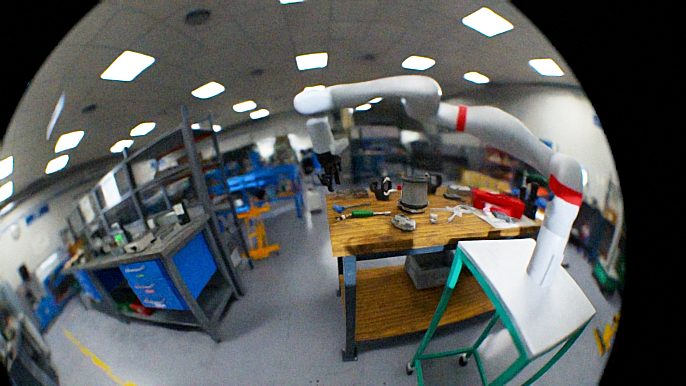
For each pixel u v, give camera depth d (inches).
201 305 57.65
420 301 43.34
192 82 89.84
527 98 44.47
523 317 7.61
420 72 108.27
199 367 44.05
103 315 66.04
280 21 48.11
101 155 118.86
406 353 39.83
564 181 4.17
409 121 303.24
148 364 43.28
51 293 64.41
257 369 43.35
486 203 26.69
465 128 10.51
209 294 62.46
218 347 50.48
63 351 36.12
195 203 52.54
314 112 17.44
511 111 73.15
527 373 18.29
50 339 38.89
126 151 44.56
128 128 106.54
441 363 34.08
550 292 7.38
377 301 46.99
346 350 40.81
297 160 318.57
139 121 107.54
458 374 29.73
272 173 121.31
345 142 20.89
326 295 64.56
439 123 12.24
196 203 52.53
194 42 45.90
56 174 64.68
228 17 35.83
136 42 22.92
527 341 6.04
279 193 150.57
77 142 59.31
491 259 14.22
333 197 46.26
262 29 52.85
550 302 6.72
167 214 52.99
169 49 41.85
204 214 54.97
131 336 54.01
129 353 46.24
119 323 60.75
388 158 399.40
